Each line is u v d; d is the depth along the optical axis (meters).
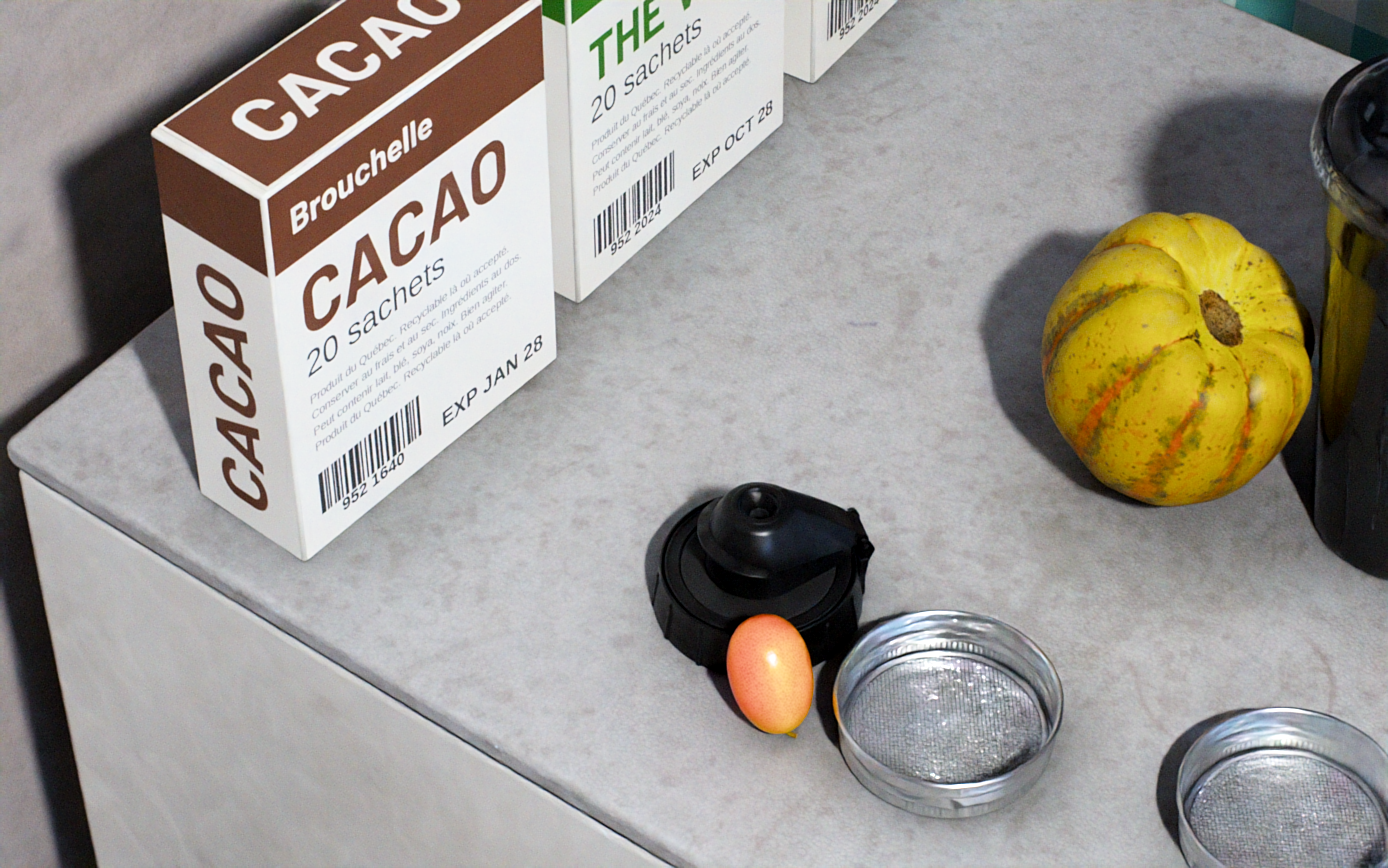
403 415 1.088
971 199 1.217
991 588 1.071
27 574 1.299
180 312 1.046
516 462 1.114
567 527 1.091
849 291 1.179
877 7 1.293
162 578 1.106
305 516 1.066
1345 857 0.985
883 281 1.183
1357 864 0.985
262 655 1.091
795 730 1.026
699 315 1.169
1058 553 1.083
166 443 1.120
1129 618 1.061
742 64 1.204
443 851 1.087
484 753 1.038
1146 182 1.225
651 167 1.177
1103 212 1.212
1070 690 1.038
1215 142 1.243
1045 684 1.025
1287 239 1.201
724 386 1.142
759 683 1.006
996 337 1.161
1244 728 1.009
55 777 1.371
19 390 1.248
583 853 1.031
